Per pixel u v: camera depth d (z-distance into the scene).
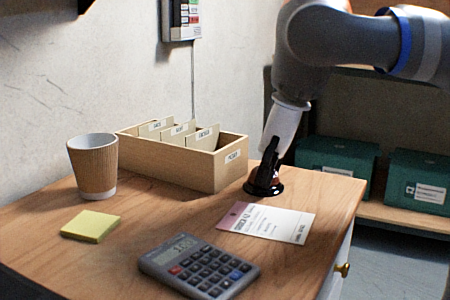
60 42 0.784
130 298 0.476
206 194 0.766
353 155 1.896
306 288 0.496
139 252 0.577
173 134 0.834
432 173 1.678
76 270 0.526
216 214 0.691
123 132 0.885
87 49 0.859
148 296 0.482
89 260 0.551
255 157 1.879
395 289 1.526
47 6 0.729
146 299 0.476
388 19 0.562
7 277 0.469
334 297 0.809
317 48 0.571
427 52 0.572
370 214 1.766
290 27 0.576
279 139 0.700
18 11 0.667
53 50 0.772
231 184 0.810
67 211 0.692
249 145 1.791
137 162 0.853
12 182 0.733
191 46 1.240
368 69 1.542
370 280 1.603
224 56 1.445
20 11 0.671
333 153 1.924
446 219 1.676
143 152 0.833
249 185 0.774
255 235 0.620
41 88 0.764
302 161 1.994
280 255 0.570
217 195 0.762
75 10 0.800
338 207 0.709
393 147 2.269
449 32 0.564
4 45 0.658
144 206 0.717
